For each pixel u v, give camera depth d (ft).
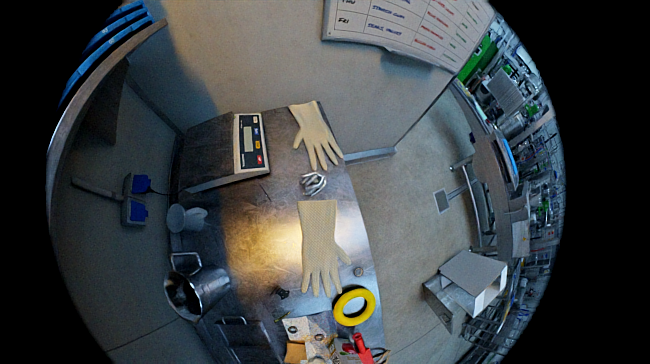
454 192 4.731
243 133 1.569
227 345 1.000
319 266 1.358
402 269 3.949
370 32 1.002
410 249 4.134
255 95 1.773
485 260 2.008
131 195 0.750
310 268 1.349
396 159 5.050
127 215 0.662
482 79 3.128
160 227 1.228
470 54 0.714
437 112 6.143
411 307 3.475
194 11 0.390
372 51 1.313
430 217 4.434
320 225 1.498
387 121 3.073
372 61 1.482
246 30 0.851
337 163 1.681
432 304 2.790
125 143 0.753
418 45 1.038
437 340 2.603
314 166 1.661
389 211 4.508
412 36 0.921
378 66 1.566
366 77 1.784
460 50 0.774
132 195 0.764
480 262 2.166
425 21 0.606
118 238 0.558
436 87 1.875
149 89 0.866
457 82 3.210
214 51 0.943
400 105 2.508
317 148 1.717
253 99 1.831
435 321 3.071
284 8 0.704
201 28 0.614
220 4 0.454
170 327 0.667
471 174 5.048
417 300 3.540
